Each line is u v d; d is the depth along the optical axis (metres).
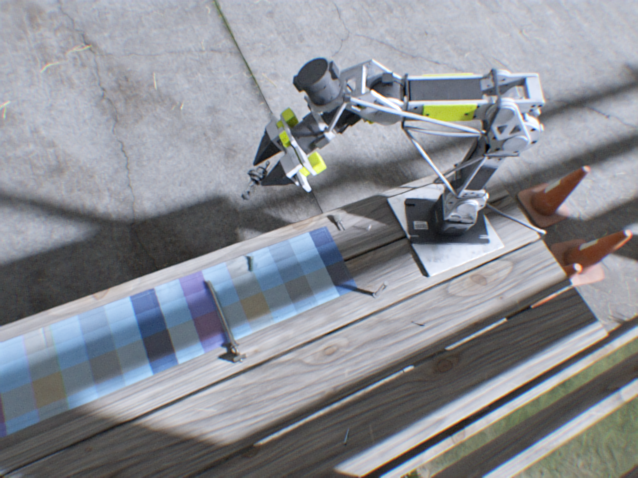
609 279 1.819
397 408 0.886
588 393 0.760
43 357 0.840
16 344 0.844
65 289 1.508
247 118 1.950
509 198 1.166
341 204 1.811
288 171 0.736
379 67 0.702
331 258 1.016
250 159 1.853
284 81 2.080
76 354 0.850
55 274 1.526
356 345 0.933
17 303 1.465
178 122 1.890
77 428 0.795
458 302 1.010
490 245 1.077
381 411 0.879
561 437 0.662
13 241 1.559
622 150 2.173
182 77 2.008
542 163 2.062
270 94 2.031
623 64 2.490
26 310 1.459
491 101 0.669
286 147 0.759
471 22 2.475
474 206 0.932
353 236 1.051
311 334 0.931
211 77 2.031
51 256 1.553
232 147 1.868
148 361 0.863
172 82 1.987
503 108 0.663
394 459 1.026
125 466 0.779
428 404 0.897
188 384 0.855
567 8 2.667
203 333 0.901
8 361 0.829
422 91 0.697
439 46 2.343
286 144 0.754
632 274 1.846
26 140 1.752
